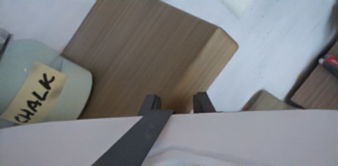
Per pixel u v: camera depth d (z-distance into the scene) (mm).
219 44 145
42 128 58
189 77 146
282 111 60
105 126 56
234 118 56
